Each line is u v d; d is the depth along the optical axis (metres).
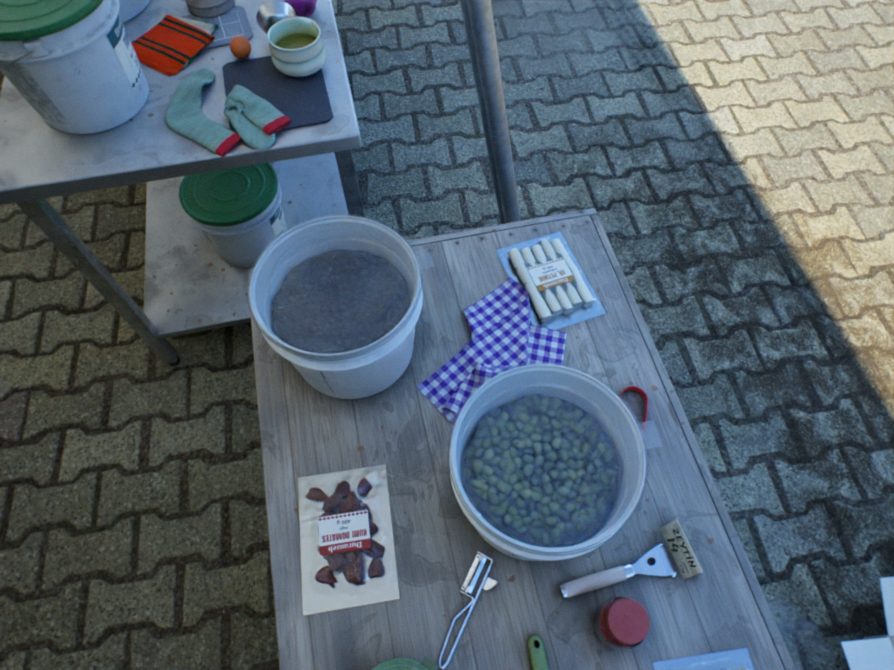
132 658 1.462
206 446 1.723
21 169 1.163
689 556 0.968
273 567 0.989
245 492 1.664
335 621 0.951
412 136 2.336
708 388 1.837
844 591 1.561
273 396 1.136
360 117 2.384
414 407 1.130
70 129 1.198
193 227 1.878
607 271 1.287
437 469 1.073
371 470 1.069
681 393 1.827
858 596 1.556
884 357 1.899
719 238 2.119
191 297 1.754
